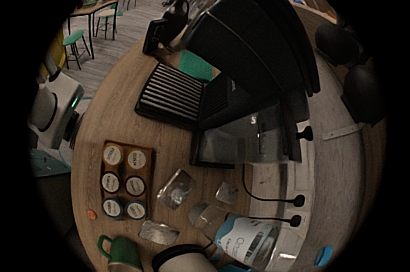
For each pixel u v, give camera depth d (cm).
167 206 19.4
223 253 22.7
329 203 12.7
